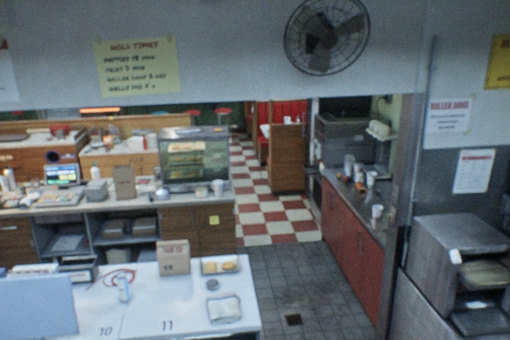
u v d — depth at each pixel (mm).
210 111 8963
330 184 4138
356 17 1836
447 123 2342
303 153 5612
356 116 4375
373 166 4290
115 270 2505
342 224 3797
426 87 2255
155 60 2048
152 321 2075
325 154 4322
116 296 2271
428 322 2306
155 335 1986
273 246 4552
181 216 3604
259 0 2003
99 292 2309
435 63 2212
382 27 2113
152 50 2030
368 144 4335
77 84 2050
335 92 2209
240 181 6413
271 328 3344
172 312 2135
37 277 1862
